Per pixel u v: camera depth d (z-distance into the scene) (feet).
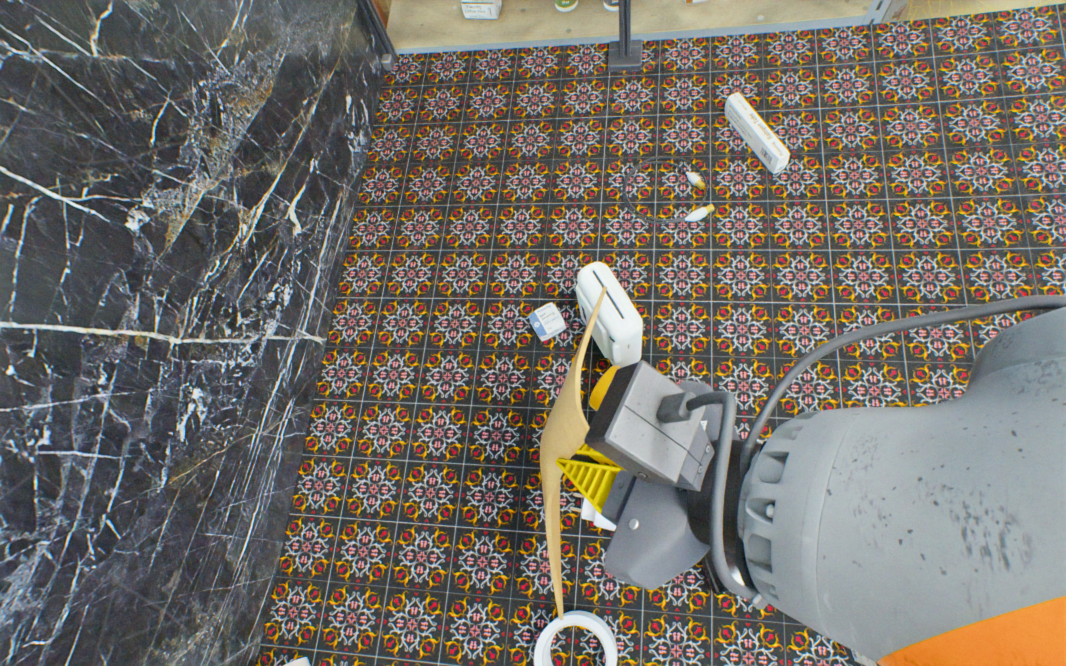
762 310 2.497
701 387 1.004
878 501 0.587
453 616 2.275
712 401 0.650
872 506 0.590
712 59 2.955
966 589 0.505
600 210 2.763
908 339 2.373
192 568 1.964
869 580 0.582
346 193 2.870
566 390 1.285
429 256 2.812
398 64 3.239
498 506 2.386
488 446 2.472
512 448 2.455
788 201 2.644
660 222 2.683
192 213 1.902
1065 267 2.381
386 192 2.970
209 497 2.026
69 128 1.515
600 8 4.166
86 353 1.567
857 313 2.436
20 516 1.431
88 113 1.562
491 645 2.222
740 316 2.502
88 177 1.562
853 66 2.824
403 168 3.004
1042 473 0.480
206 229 1.964
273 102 2.291
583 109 2.967
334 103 2.731
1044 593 0.459
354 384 2.650
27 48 1.425
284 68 2.354
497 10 4.229
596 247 2.702
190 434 1.928
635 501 0.948
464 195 2.897
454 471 2.458
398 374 2.635
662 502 0.910
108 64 1.617
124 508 1.698
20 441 1.421
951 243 2.477
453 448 2.490
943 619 0.524
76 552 1.568
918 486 0.563
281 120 2.343
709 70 2.936
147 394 1.756
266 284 2.285
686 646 2.131
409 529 2.406
